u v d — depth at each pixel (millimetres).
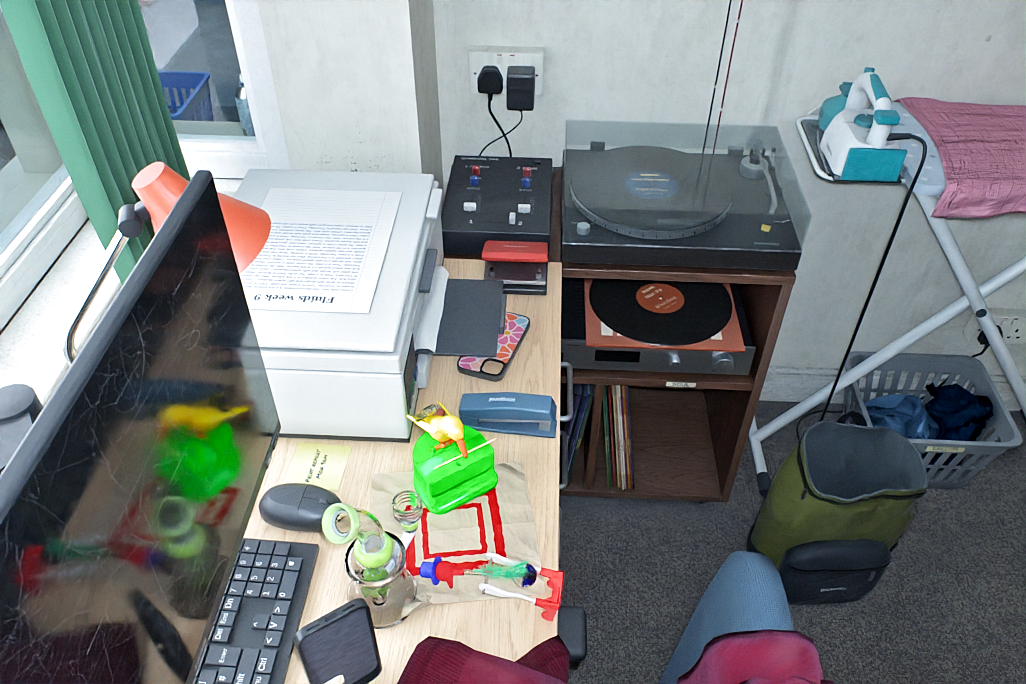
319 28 1324
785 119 1711
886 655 1711
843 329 2085
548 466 1127
